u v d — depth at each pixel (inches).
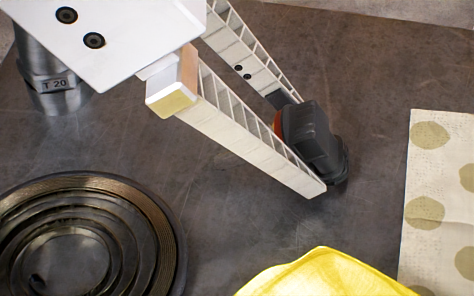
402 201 17.92
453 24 67.51
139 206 17.84
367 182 18.22
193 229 17.80
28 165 18.91
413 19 68.01
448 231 17.41
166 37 14.30
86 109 19.70
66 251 17.66
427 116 19.06
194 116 15.25
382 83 19.69
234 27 17.66
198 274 17.22
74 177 18.35
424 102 19.33
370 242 17.42
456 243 17.24
